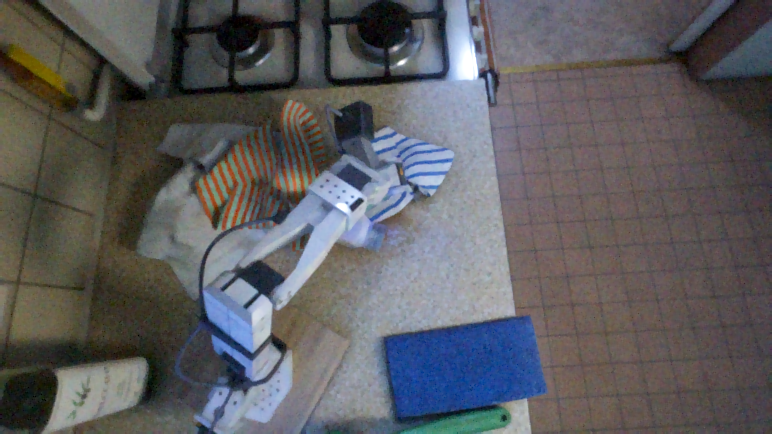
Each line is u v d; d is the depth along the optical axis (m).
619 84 1.641
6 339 0.456
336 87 0.699
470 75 0.697
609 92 1.633
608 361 1.365
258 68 0.713
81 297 0.563
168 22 0.719
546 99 1.633
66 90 0.485
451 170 0.608
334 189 0.389
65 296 0.536
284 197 0.557
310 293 0.565
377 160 0.474
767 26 1.342
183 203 0.578
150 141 0.635
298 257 0.579
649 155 1.556
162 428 0.525
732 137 1.566
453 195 0.597
